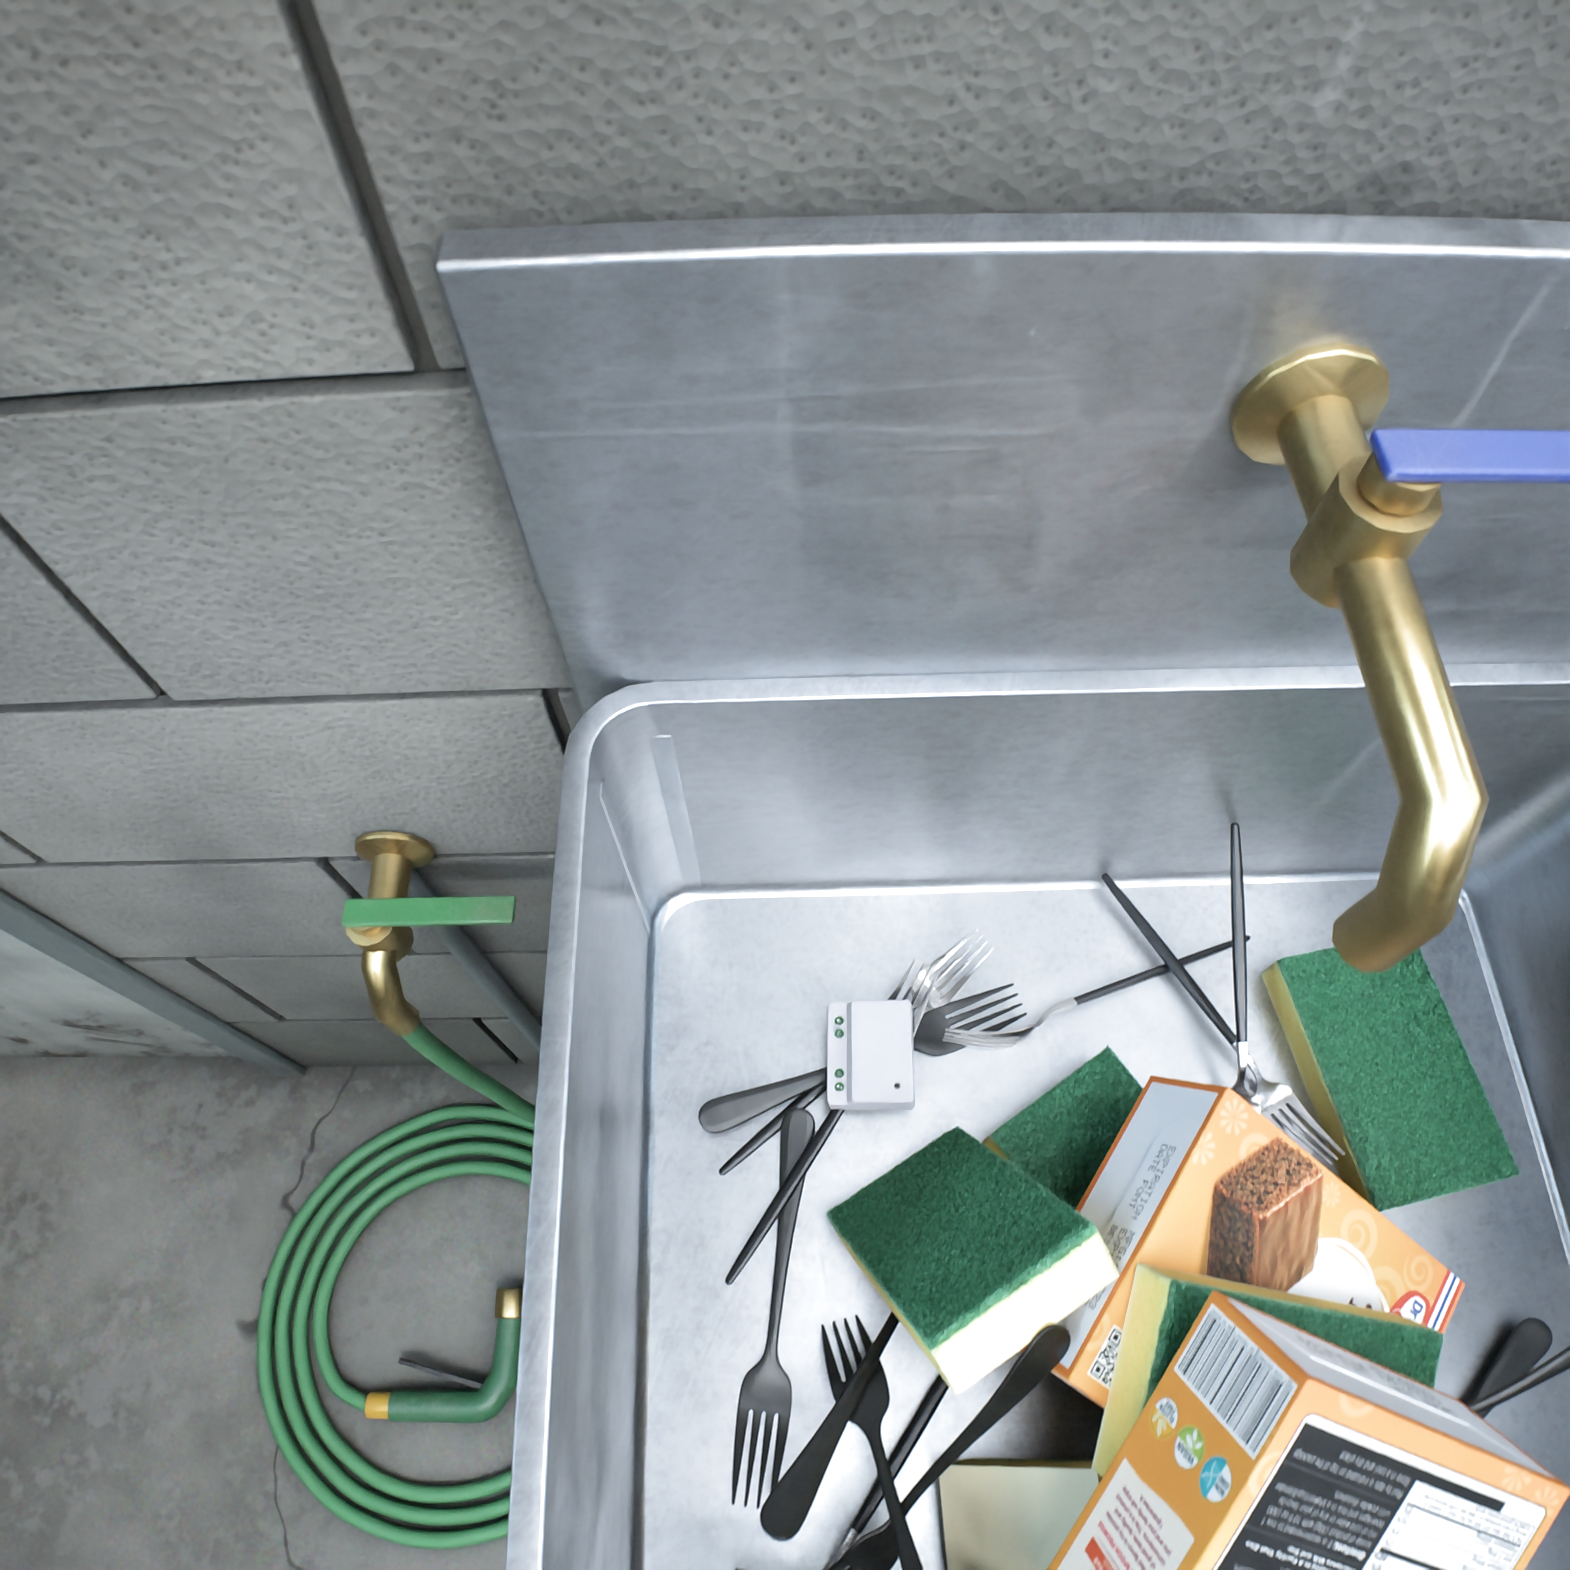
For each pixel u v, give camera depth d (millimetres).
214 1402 1087
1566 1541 511
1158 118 285
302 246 314
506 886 767
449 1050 797
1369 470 297
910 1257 506
